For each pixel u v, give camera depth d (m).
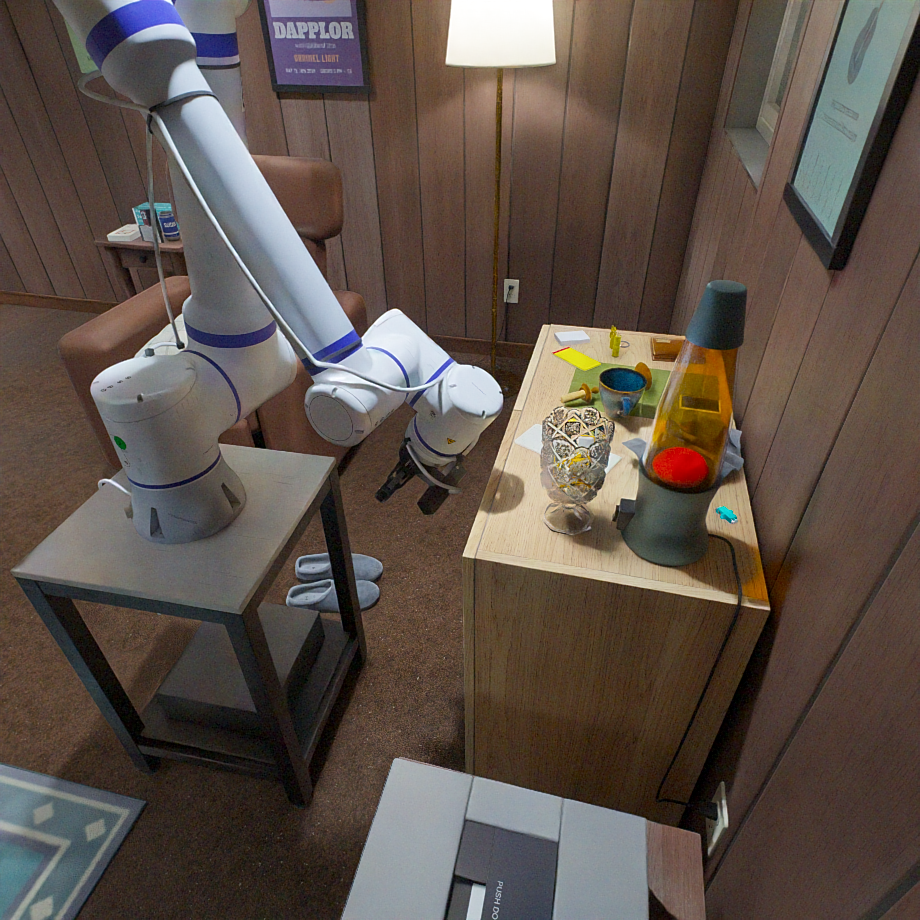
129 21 0.671
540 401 1.245
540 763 1.180
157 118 0.706
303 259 0.791
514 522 0.954
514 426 1.177
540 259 2.810
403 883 0.710
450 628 1.773
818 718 0.659
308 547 2.048
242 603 0.980
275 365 1.161
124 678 1.659
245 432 1.953
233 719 1.340
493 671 1.045
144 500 1.062
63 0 0.672
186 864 1.300
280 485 1.219
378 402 0.836
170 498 1.054
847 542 0.647
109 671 1.252
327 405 0.817
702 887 0.821
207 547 1.081
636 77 2.326
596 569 0.873
